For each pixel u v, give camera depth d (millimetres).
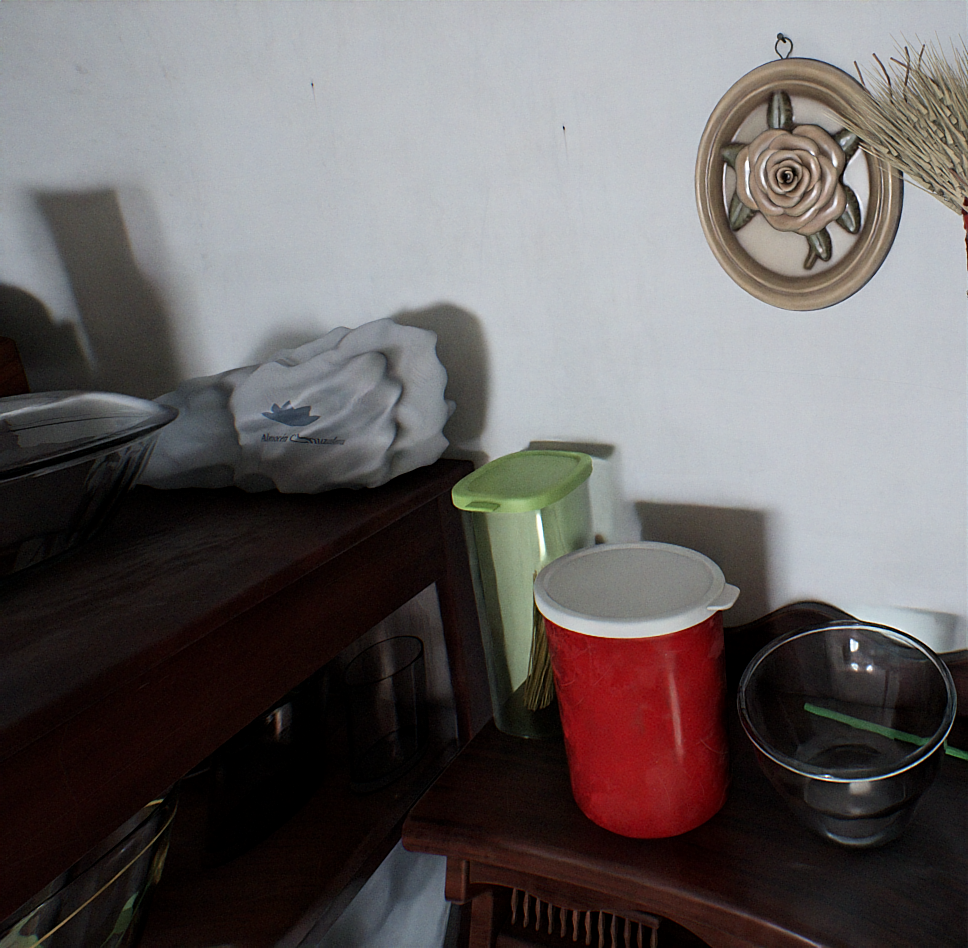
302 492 659
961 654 612
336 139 760
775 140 582
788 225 592
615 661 510
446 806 584
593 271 681
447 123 709
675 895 501
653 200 649
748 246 620
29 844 481
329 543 577
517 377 729
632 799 527
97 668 472
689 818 531
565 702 546
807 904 483
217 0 780
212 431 685
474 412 755
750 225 617
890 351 599
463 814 575
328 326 805
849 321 606
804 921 476
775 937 478
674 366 668
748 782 570
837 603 651
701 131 623
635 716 515
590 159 663
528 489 616
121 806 503
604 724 523
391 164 740
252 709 547
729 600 521
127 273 892
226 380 678
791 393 634
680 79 622
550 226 689
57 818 485
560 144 671
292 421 651
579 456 676
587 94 654
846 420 621
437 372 671
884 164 560
